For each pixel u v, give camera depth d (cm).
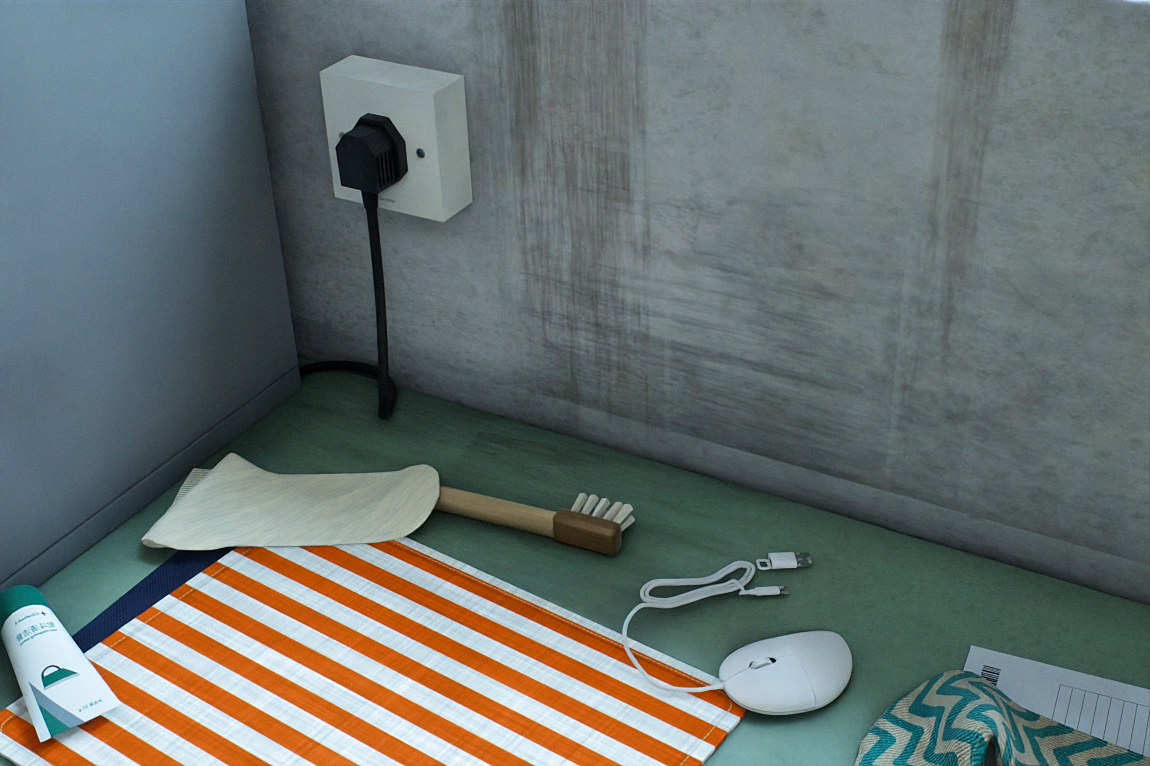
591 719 81.2
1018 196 81.5
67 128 85.6
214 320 100.4
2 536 88.8
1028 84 78.4
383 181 95.9
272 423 107.0
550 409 105.9
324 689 83.7
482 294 103.9
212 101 95.3
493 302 103.8
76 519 93.7
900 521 95.6
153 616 89.3
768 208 89.5
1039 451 88.3
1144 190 78.0
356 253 108.0
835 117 84.6
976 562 92.0
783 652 83.1
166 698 83.5
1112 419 85.1
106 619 89.7
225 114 96.6
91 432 93.0
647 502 98.0
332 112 98.1
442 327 107.3
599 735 80.2
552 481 100.2
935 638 86.4
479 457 102.8
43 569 92.3
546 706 82.1
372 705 82.6
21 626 85.4
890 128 83.3
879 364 90.8
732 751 79.5
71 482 92.6
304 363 113.8
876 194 85.6
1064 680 83.2
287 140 106.0
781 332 93.2
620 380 101.5
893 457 93.6
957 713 76.8
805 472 97.5
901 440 92.7
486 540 95.1
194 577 92.3
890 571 91.5
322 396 109.9
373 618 88.6
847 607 88.8
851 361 91.7
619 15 88.2
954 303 86.4
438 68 96.5
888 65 81.6
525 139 95.8
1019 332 85.3
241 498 98.4
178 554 94.7
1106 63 76.0
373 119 95.7
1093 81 76.7
